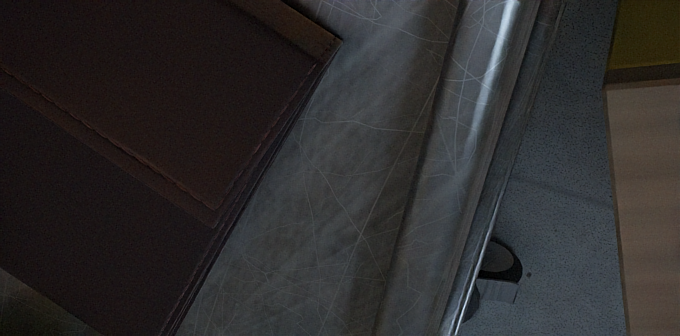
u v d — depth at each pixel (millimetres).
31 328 262
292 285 226
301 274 224
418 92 193
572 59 1074
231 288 233
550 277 1210
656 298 303
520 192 1170
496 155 566
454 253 188
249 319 235
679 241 291
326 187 211
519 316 1252
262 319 234
